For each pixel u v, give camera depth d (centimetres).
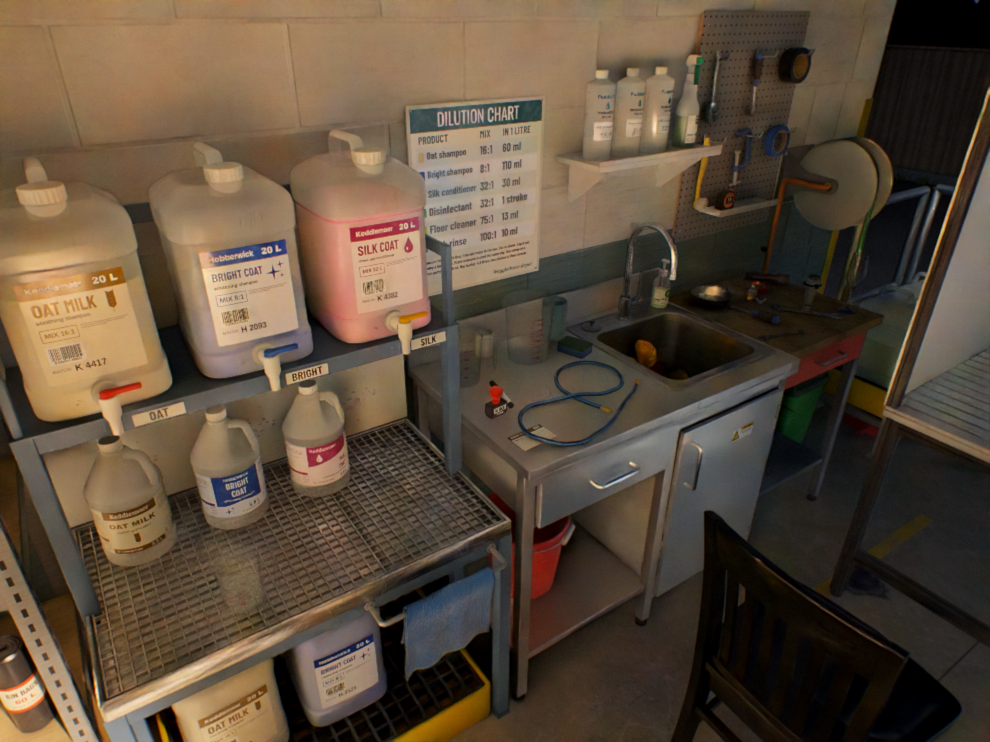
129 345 121.0
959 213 171.2
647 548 209.4
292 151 156.5
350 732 179.8
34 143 129.1
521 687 196.6
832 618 118.7
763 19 221.3
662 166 223.3
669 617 227.8
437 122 173.1
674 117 220.1
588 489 172.2
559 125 195.8
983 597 236.0
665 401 182.9
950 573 246.0
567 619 203.9
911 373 194.7
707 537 144.0
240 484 153.2
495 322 210.5
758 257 278.8
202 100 142.0
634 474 174.2
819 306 246.7
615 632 222.2
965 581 242.6
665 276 234.6
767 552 255.2
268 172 155.4
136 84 134.4
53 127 129.7
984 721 195.0
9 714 139.7
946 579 243.4
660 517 201.8
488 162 186.5
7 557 112.2
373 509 165.2
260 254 127.4
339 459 166.9
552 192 204.4
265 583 143.8
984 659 213.6
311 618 137.4
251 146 151.1
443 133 175.3
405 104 167.2
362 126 163.5
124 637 135.8
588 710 197.6
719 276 269.0
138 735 154.5
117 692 121.7
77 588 131.8
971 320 214.3
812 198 259.1
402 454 185.2
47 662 123.9
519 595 178.1
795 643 132.1
